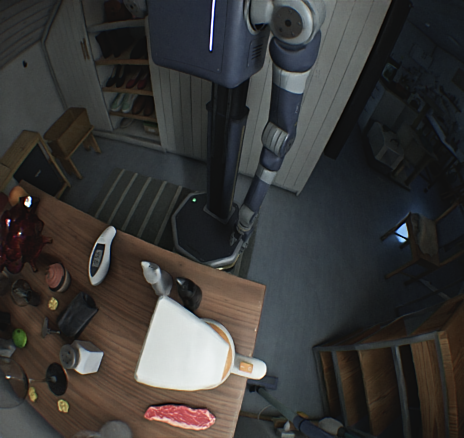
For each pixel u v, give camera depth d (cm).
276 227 158.2
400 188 218.6
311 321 126.1
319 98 102.9
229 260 112.2
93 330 32.5
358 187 199.2
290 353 114.5
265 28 34.5
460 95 209.5
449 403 23.8
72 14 75.4
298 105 42.9
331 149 129.8
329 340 120.5
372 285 144.6
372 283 145.5
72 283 35.8
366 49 70.5
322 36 75.0
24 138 91.7
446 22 105.5
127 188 154.7
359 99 95.0
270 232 155.3
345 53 77.1
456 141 237.7
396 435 80.9
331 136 127.6
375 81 82.5
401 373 48.1
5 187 76.9
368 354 74.7
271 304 129.0
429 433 27.5
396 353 52.0
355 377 87.1
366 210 184.5
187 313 19.4
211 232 118.3
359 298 137.9
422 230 110.8
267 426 79.3
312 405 98.1
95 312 34.1
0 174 73.8
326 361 107.7
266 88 108.7
